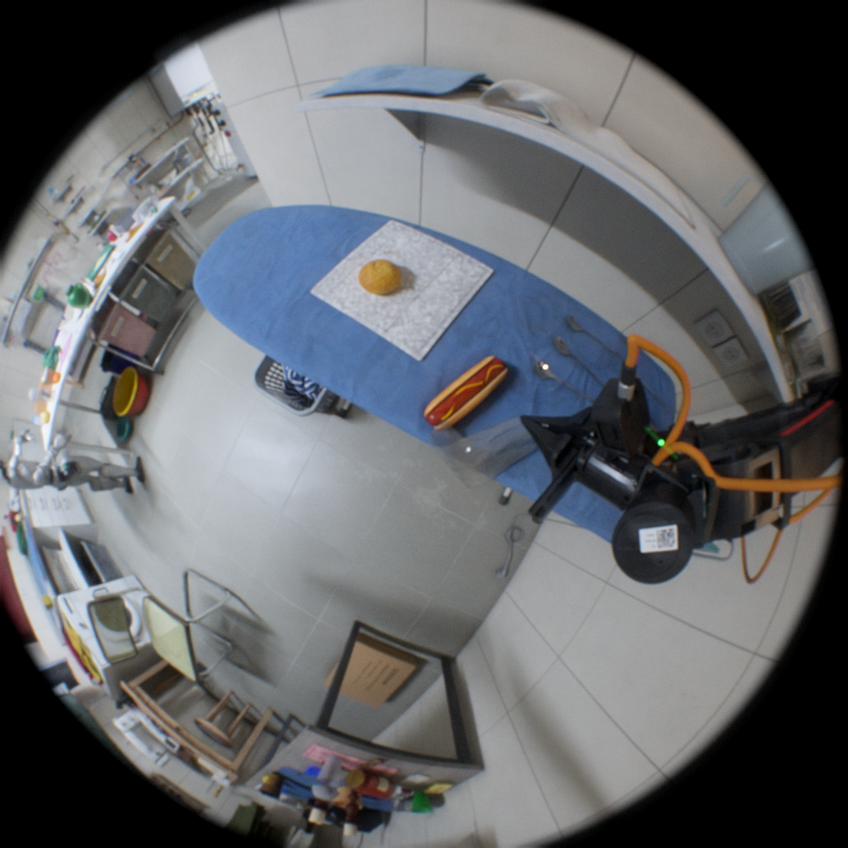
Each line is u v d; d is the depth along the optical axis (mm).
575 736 248
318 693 1041
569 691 408
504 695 608
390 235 432
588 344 398
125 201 938
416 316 402
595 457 192
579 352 395
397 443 1277
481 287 415
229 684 1016
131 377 1280
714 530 95
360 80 130
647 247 275
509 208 397
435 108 137
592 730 227
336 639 1117
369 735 967
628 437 138
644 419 144
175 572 1159
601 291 449
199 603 1130
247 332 407
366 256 424
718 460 102
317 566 1187
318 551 1199
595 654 440
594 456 195
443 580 1172
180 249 1023
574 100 108
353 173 451
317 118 287
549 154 236
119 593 580
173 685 795
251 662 1069
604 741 167
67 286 818
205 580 1132
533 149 242
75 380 1274
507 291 414
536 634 734
